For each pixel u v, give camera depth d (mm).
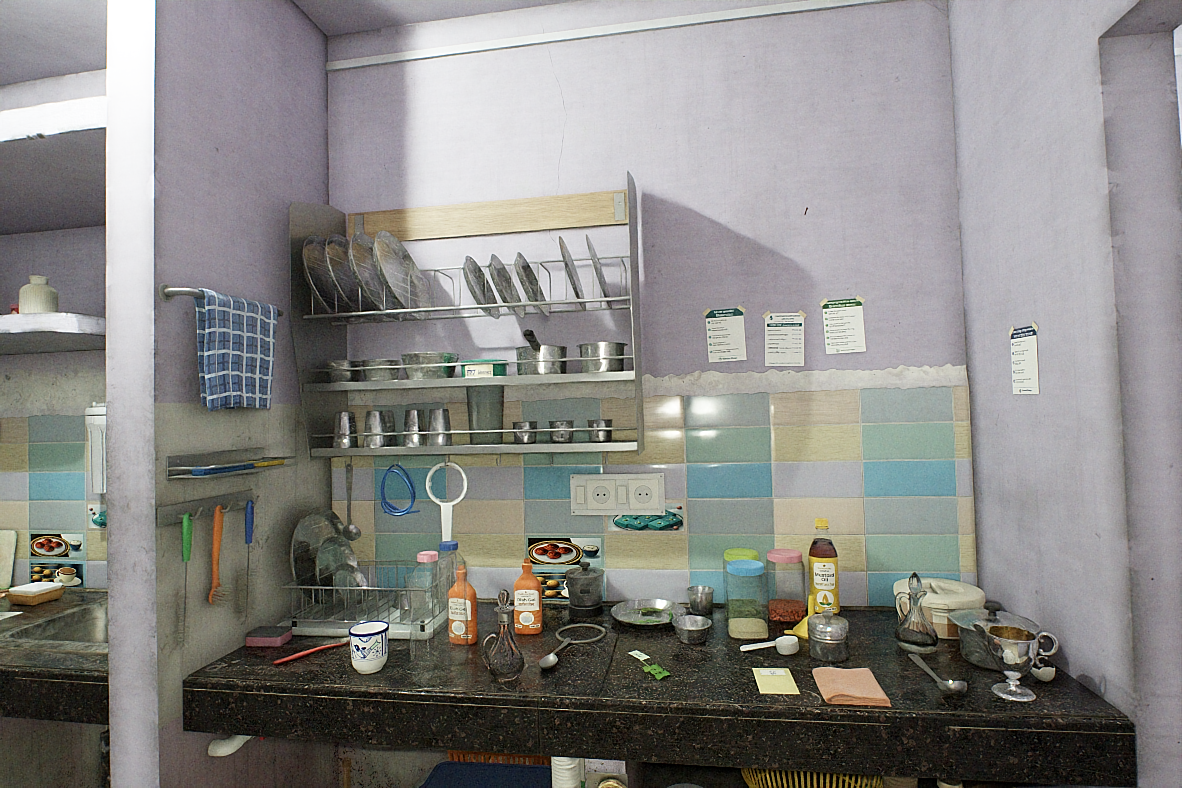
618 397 1750
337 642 1498
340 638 1525
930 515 1611
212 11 1459
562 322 1794
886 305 1653
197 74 1408
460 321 1844
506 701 1192
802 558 1659
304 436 1764
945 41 1646
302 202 1688
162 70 1310
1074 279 1150
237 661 1393
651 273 1756
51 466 2051
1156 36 1040
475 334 1835
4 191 1728
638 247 1765
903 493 1623
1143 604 1021
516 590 1524
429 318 1758
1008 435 1414
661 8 1772
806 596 1655
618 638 1476
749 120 1723
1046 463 1263
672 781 1529
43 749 1795
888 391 1636
